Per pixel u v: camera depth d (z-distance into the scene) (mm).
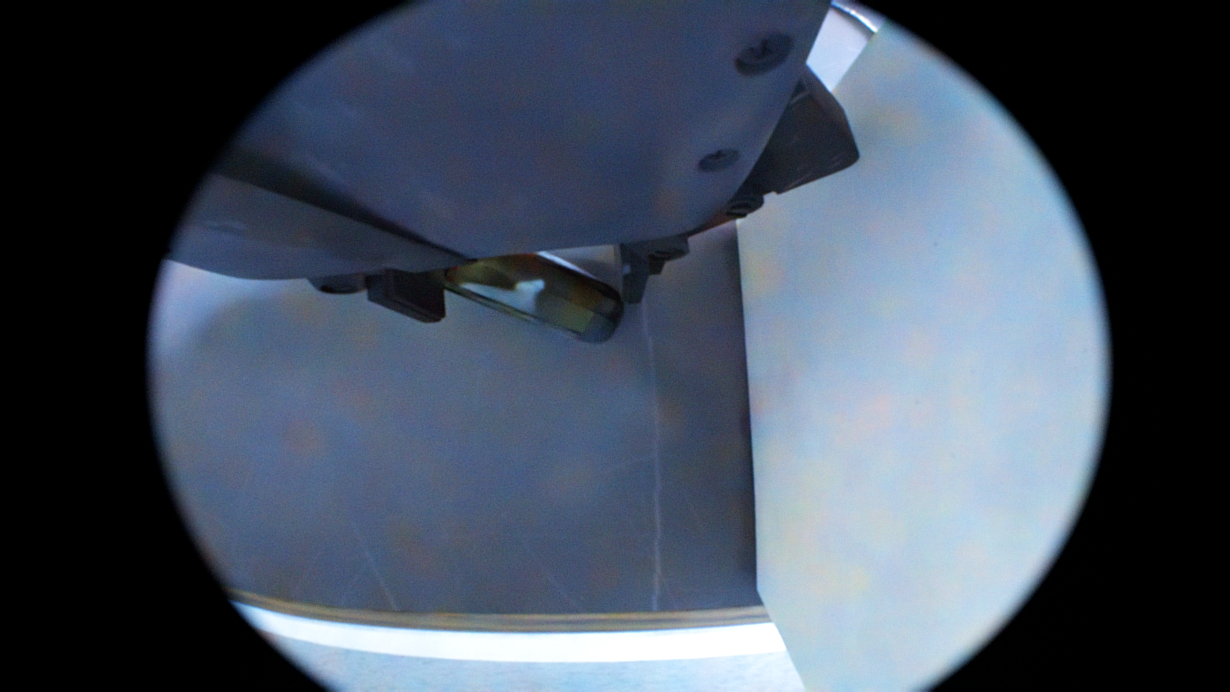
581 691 184
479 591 206
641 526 201
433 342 198
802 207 112
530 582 205
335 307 198
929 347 66
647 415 198
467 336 197
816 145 71
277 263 64
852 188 85
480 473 201
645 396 197
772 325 149
